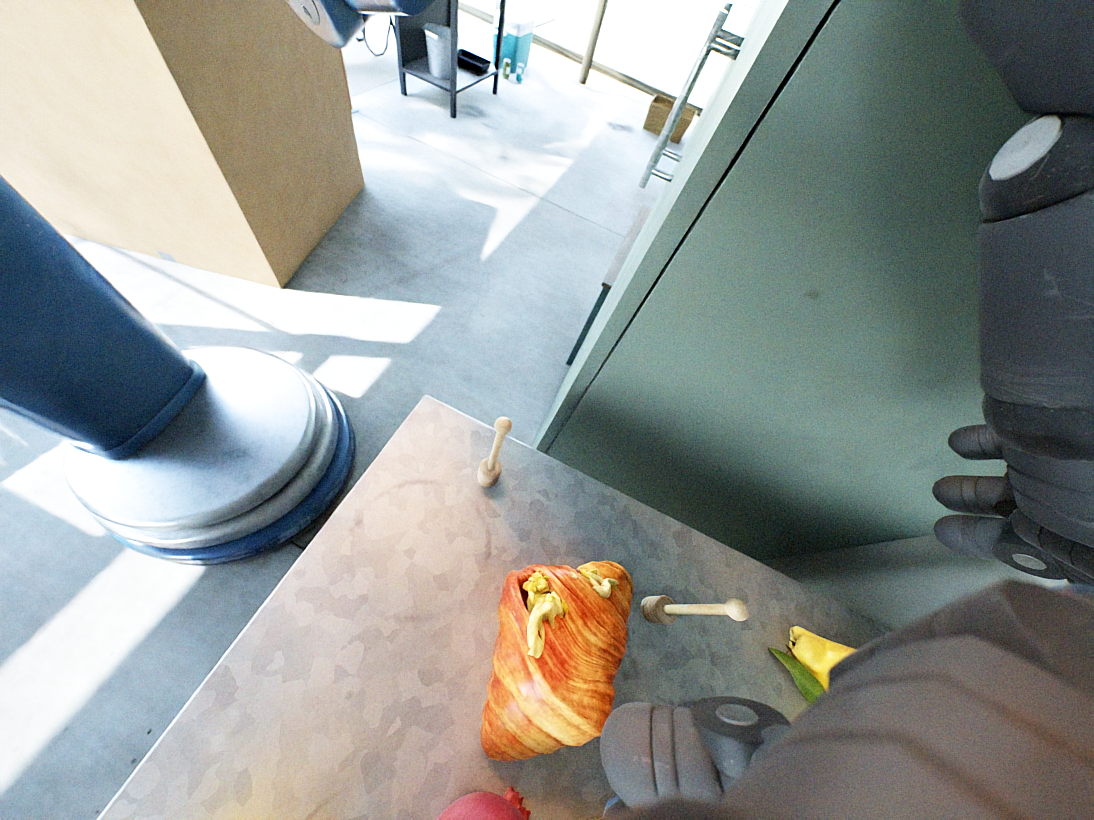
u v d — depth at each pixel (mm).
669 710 84
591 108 3212
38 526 917
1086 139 73
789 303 251
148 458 800
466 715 237
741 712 78
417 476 312
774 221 218
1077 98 72
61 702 775
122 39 828
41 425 650
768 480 408
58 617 841
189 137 996
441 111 2566
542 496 326
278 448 870
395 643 249
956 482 186
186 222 1245
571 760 237
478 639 260
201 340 1274
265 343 1322
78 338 633
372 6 255
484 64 2749
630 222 2330
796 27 161
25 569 871
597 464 544
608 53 4297
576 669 201
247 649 231
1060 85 74
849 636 320
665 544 328
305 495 941
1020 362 93
